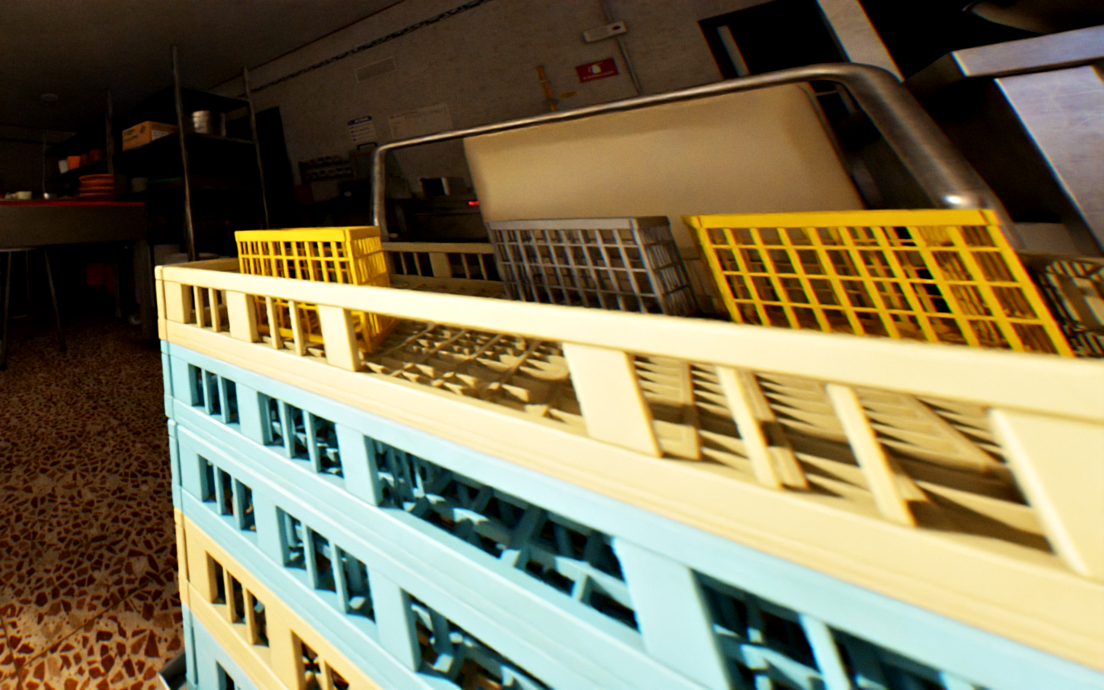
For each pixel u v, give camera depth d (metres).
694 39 2.032
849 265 0.327
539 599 0.167
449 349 0.316
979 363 0.104
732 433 0.187
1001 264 0.246
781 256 0.367
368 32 3.461
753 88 0.444
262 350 0.291
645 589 0.145
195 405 0.355
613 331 0.156
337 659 0.232
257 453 0.288
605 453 0.155
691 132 0.546
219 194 2.058
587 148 0.627
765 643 0.160
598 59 2.307
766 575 0.125
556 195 0.653
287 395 0.271
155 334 1.796
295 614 0.256
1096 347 0.257
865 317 0.335
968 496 0.138
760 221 0.305
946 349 0.109
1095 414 0.094
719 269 0.318
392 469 0.238
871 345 0.116
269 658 0.275
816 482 0.148
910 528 0.111
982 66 0.362
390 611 0.213
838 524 0.118
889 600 0.111
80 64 4.273
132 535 0.634
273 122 7.099
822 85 3.179
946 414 0.190
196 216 5.831
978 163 0.472
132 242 2.203
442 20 2.990
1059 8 0.401
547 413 0.205
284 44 3.971
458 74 2.881
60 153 3.212
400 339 0.345
